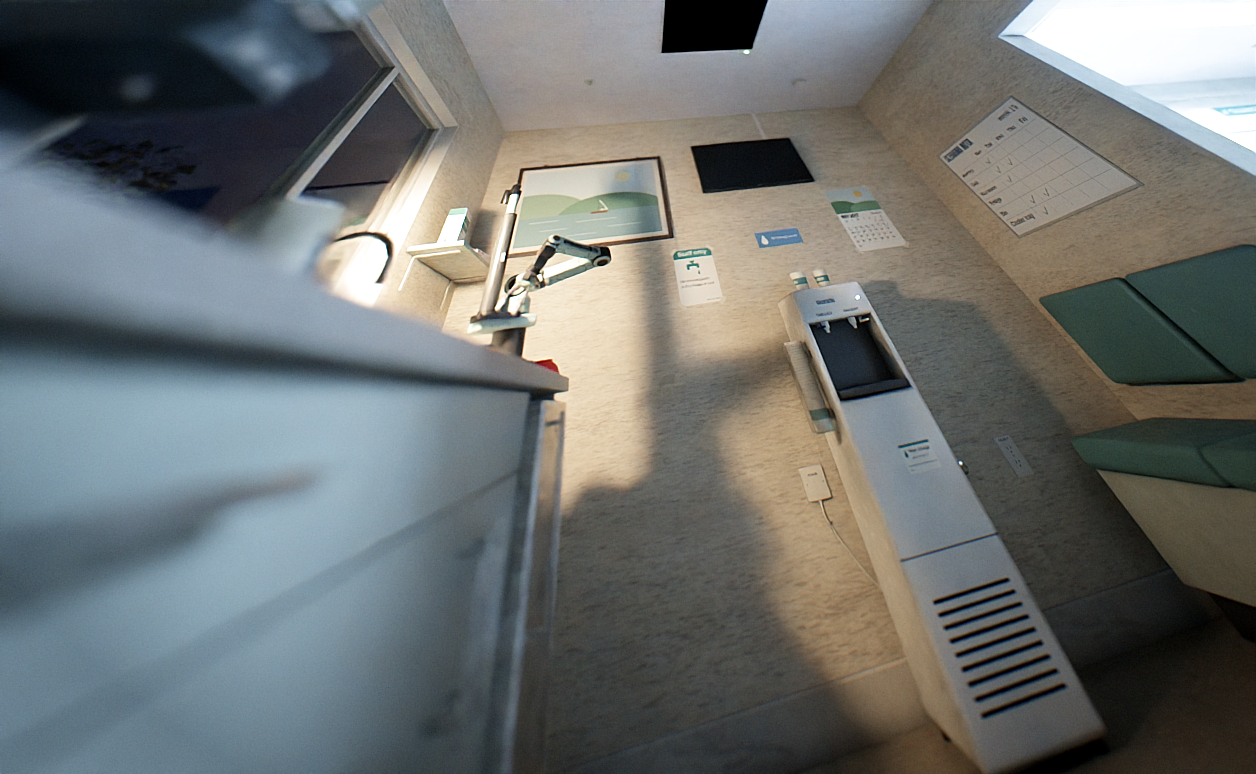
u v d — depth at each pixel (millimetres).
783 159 2704
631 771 959
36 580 167
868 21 2561
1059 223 1846
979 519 1163
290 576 287
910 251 2207
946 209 2469
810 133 3041
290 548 288
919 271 2108
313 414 315
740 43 2532
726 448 1473
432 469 493
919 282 2055
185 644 219
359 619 353
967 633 995
